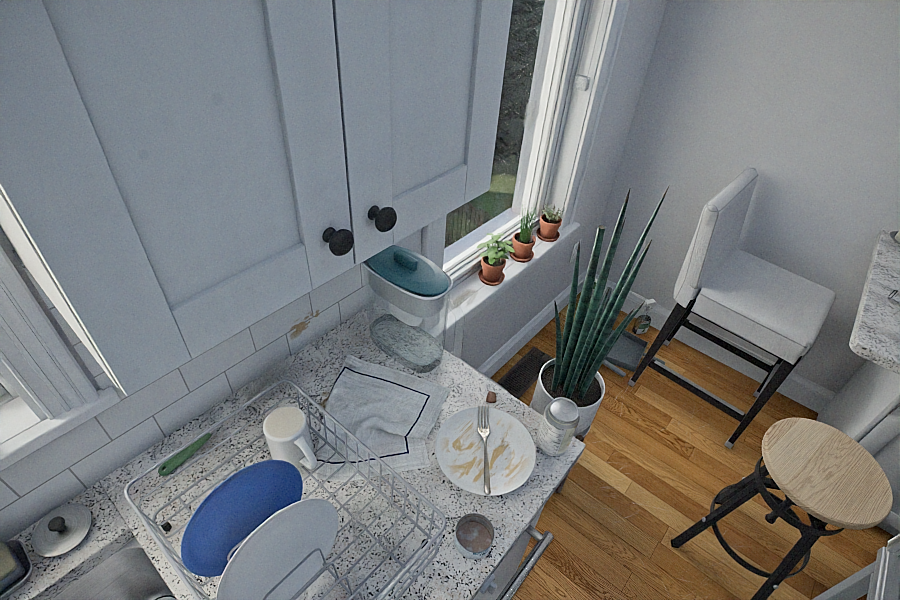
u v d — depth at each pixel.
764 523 1.823
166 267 0.455
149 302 0.449
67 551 0.770
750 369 2.360
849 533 1.803
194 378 0.943
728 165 2.004
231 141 0.445
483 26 0.624
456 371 1.127
